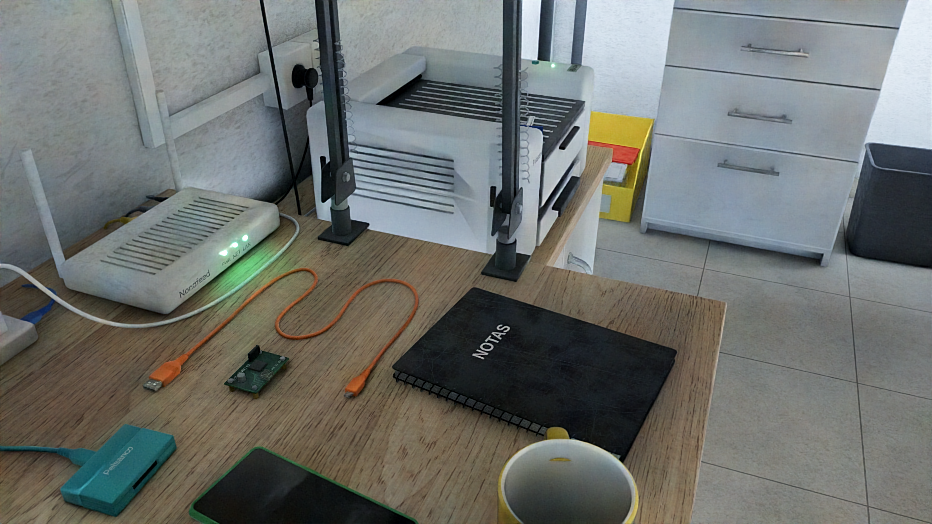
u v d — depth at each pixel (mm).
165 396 634
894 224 2219
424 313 742
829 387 1785
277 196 1274
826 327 1992
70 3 821
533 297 768
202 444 587
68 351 685
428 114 1019
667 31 2621
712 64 2077
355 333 713
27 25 778
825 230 2186
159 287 714
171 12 963
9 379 651
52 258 824
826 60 1969
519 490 468
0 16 749
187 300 757
